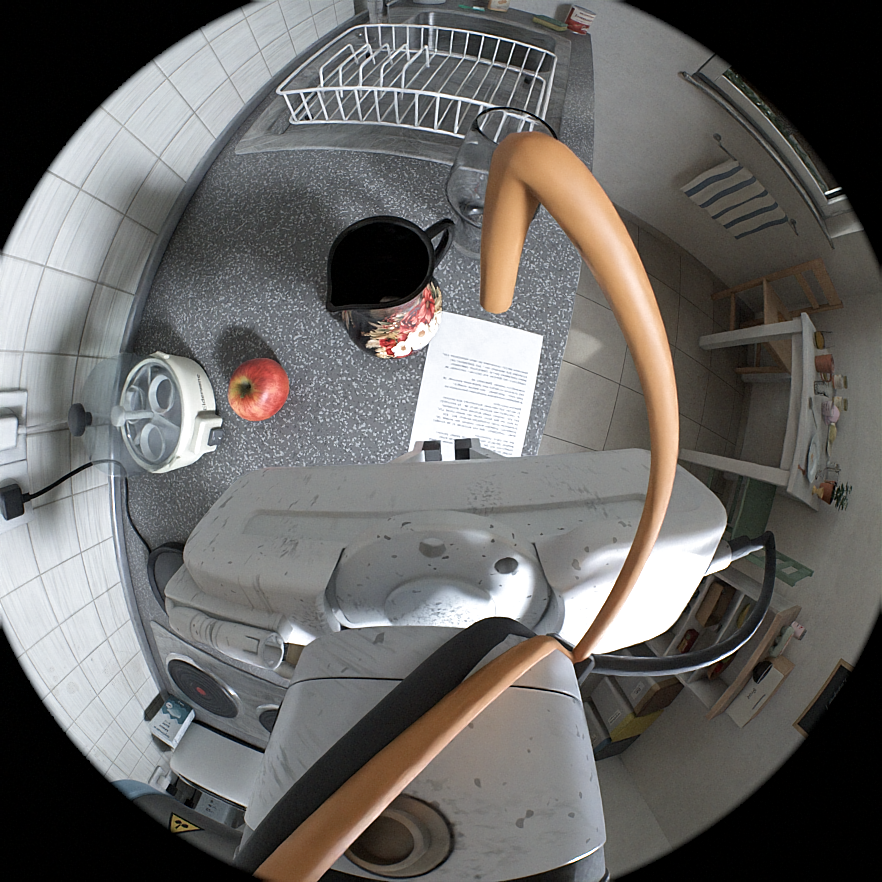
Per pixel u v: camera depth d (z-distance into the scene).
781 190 0.345
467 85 0.278
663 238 1.161
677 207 0.895
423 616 0.077
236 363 0.313
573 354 1.238
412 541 0.069
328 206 0.298
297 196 0.292
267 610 0.073
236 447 0.325
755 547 0.069
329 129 0.281
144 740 0.212
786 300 0.881
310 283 0.309
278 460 0.330
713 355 1.285
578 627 0.069
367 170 0.294
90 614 0.214
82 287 0.164
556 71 0.266
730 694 0.564
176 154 0.193
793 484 0.592
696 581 0.064
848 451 0.496
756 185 0.410
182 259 0.288
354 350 0.322
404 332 0.248
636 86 0.378
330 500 0.106
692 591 0.067
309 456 0.331
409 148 0.289
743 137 0.280
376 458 0.336
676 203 0.874
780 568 0.651
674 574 0.062
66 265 0.121
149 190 0.192
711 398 1.312
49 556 0.150
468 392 0.334
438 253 0.243
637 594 0.064
